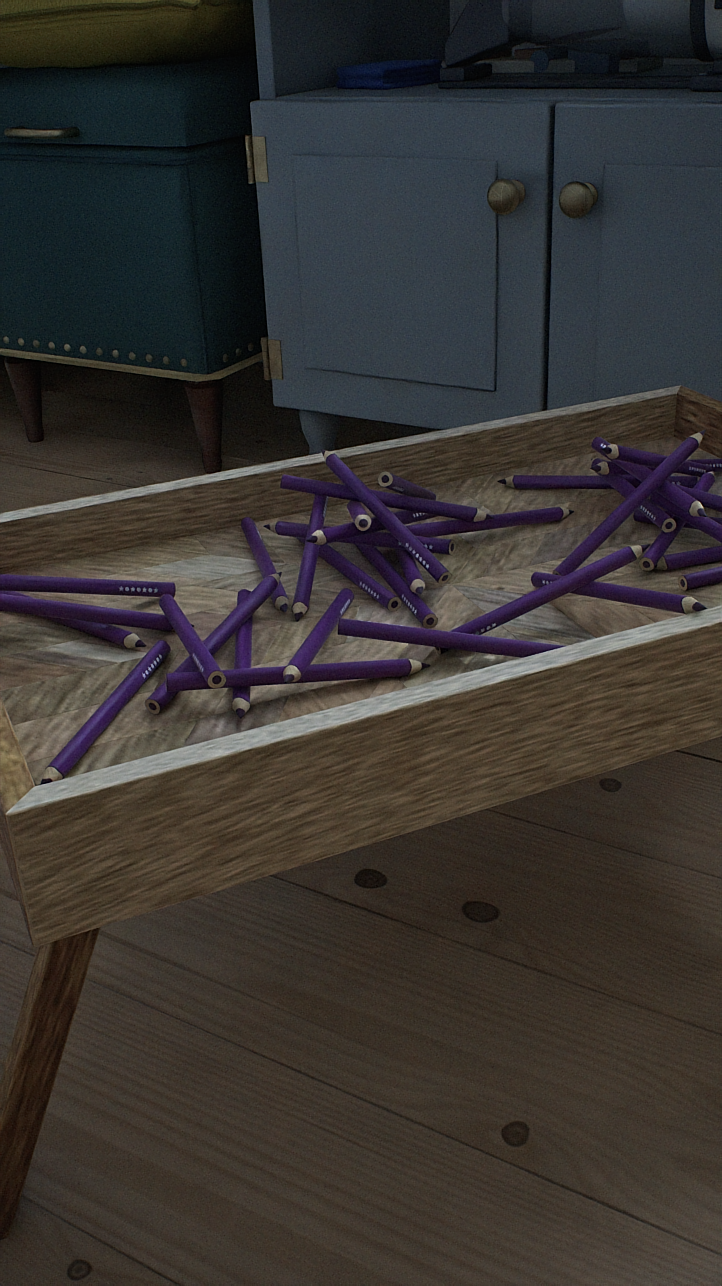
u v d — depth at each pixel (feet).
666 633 1.718
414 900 2.347
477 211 3.517
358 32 4.086
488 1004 2.103
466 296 3.646
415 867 2.434
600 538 2.105
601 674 1.690
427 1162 1.829
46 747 1.710
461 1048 2.020
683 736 1.807
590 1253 1.688
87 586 2.028
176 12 3.632
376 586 2.058
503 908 2.316
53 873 1.466
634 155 3.243
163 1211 1.775
